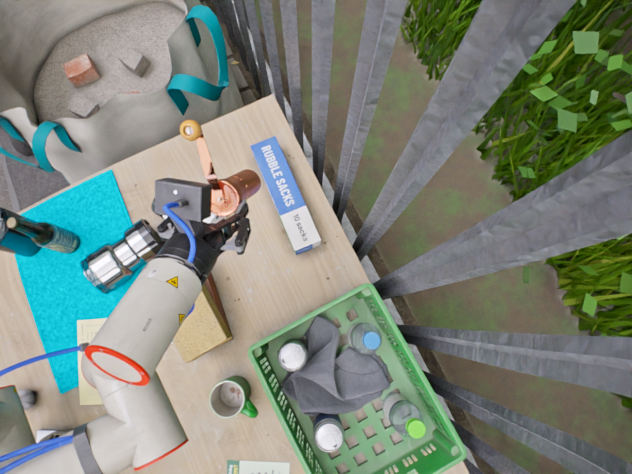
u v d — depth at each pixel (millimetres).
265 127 1082
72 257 1005
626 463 410
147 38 1547
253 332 972
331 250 1013
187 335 845
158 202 510
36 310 977
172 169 1058
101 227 1021
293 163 1061
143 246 913
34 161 1868
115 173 1056
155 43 1546
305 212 961
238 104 1668
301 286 994
